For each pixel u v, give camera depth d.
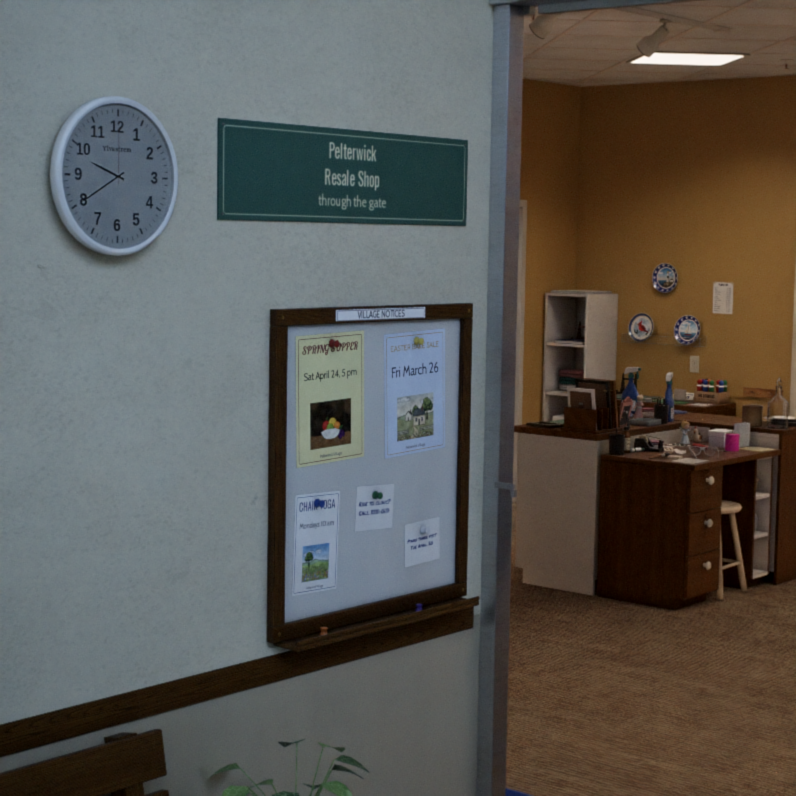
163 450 3.238
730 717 6.458
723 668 7.199
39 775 2.985
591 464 8.584
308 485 3.548
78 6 3.002
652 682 6.950
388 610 3.765
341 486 3.629
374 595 3.742
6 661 2.988
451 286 3.887
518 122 3.959
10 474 2.964
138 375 3.175
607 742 6.108
